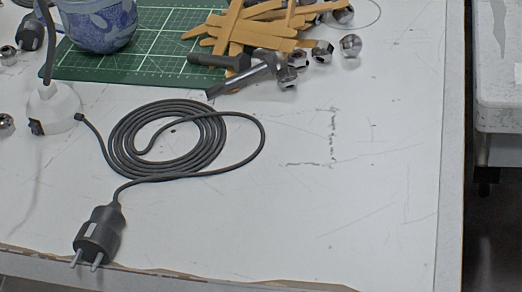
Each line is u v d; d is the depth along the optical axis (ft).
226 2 3.071
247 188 2.181
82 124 2.482
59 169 2.295
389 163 2.226
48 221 2.103
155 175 2.210
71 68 2.749
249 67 2.617
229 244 2.000
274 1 2.784
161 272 1.925
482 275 4.788
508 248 4.961
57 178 2.260
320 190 2.153
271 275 1.899
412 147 2.277
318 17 2.903
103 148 2.349
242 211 2.103
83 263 1.967
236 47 2.706
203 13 3.012
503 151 2.533
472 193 5.443
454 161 2.180
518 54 2.569
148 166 2.267
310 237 2.002
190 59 2.701
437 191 2.109
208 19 2.843
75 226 2.083
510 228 5.113
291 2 2.796
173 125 2.425
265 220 2.068
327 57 2.636
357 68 2.643
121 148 2.345
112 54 2.810
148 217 2.103
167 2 3.107
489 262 4.876
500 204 5.319
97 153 2.352
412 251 1.930
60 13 2.683
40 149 2.382
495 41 2.647
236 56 2.586
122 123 2.456
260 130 2.381
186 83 2.624
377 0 3.017
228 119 2.458
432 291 1.811
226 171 2.241
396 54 2.696
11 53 2.789
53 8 3.159
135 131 2.416
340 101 2.495
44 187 2.227
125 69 2.721
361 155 2.266
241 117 2.462
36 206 2.158
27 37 2.844
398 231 1.995
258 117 2.456
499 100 2.369
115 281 1.979
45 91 2.422
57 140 2.417
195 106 2.509
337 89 2.551
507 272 4.785
